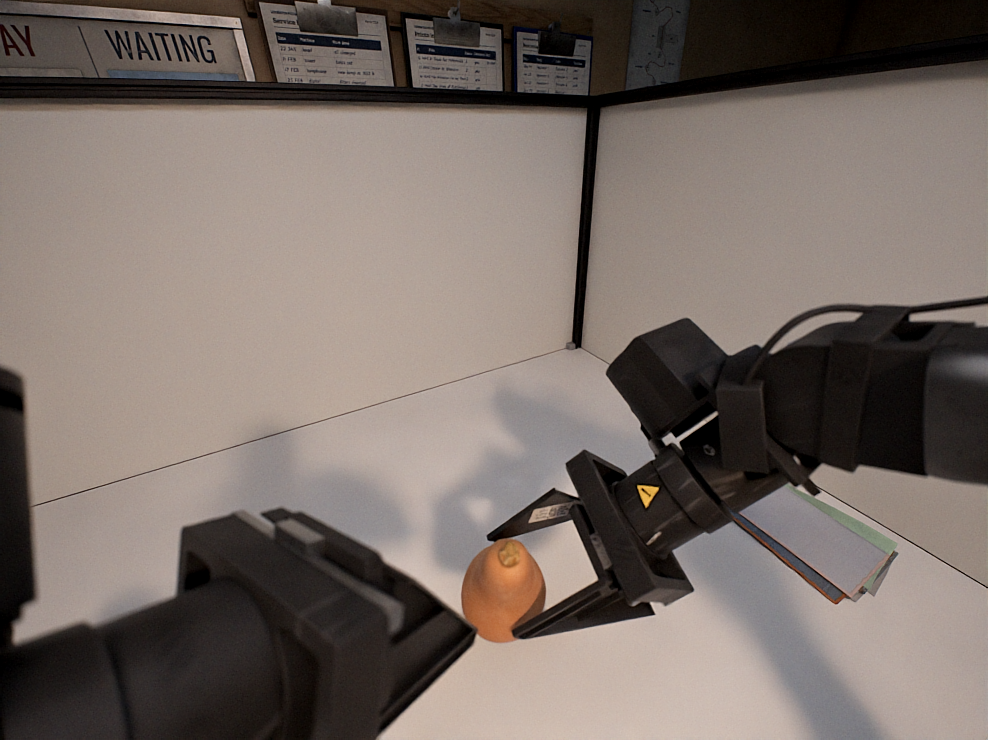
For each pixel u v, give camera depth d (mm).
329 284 719
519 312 962
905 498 533
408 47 761
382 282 766
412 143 690
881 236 486
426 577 515
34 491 624
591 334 1041
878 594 478
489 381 947
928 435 151
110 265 559
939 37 1219
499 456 715
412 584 146
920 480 513
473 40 805
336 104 613
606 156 839
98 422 630
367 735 113
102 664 90
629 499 265
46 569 531
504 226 845
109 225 541
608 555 247
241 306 664
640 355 262
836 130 497
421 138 693
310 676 119
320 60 702
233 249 625
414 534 573
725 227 656
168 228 575
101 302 571
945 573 498
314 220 665
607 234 897
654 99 700
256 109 568
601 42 982
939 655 417
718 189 650
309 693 118
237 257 632
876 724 369
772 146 565
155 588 506
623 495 270
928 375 147
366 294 760
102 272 558
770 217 592
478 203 795
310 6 658
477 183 777
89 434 630
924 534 524
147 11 589
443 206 763
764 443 206
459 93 675
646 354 258
